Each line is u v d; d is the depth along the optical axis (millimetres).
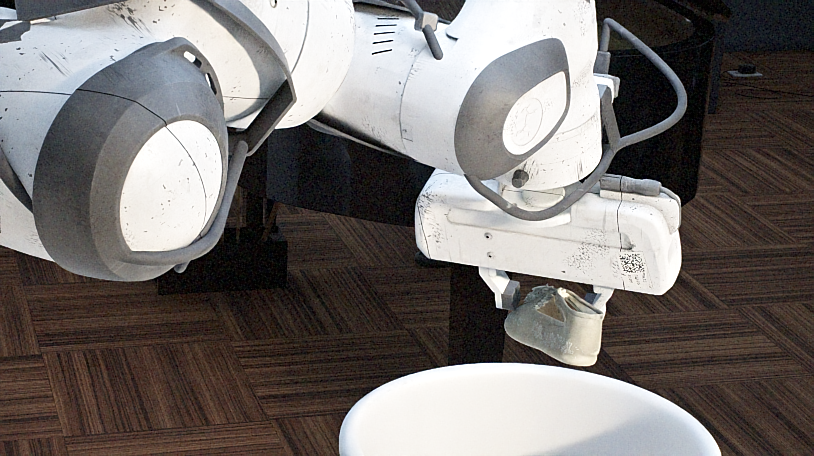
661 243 1316
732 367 4458
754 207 5656
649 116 3336
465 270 3554
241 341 4446
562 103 1220
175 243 850
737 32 7593
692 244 5298
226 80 941
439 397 1541
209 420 4020
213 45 918
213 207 871
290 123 1017
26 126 828
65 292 4685
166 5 896
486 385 1556
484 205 1340
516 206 1222
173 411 4054
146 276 856
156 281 4623
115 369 4250
